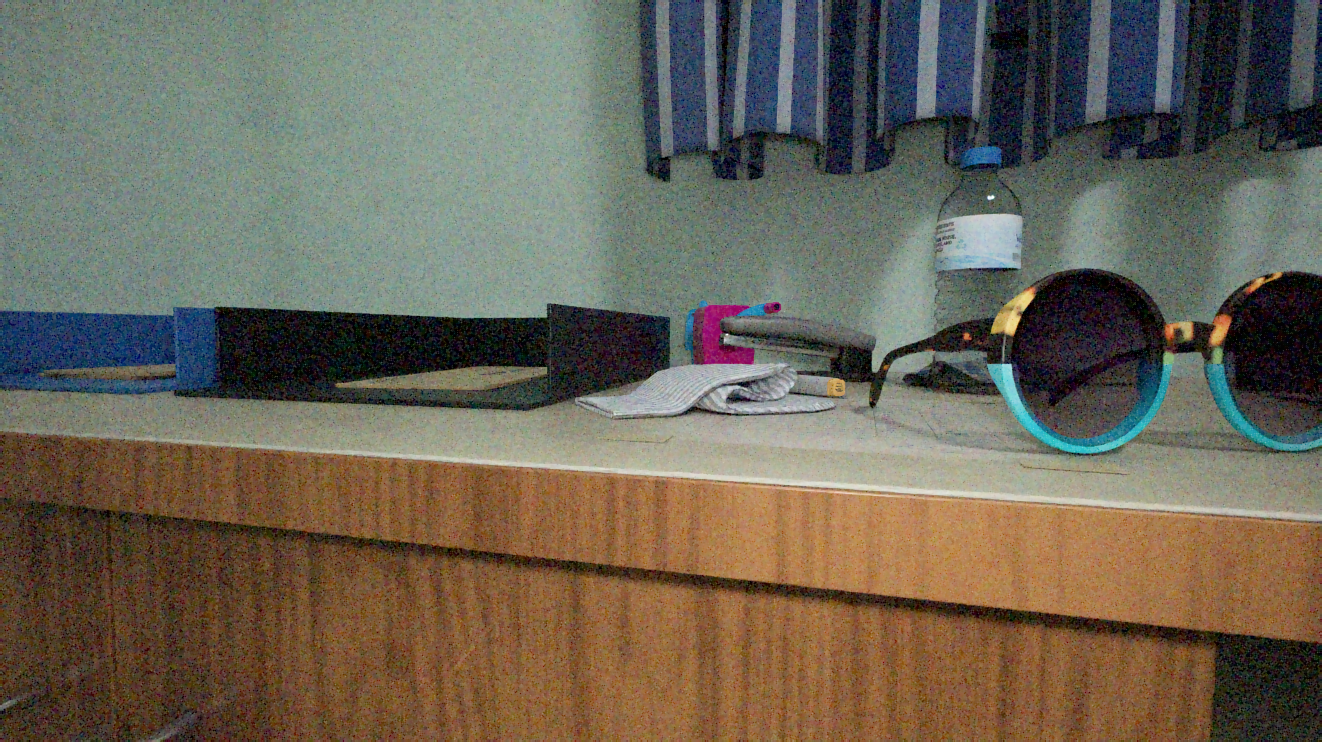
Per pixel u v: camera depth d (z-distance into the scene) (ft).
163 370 1.654
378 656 0.800
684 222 2.479
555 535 0.636
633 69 2.500
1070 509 0.510
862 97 2.149
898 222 2.267
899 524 0.546
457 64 2.709
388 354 1.953
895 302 2.285
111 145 2.327
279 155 2.989
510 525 0.649
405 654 0.788
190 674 0.889
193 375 1.468
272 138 2.995
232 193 2.812
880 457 0.692
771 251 2.394
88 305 2.264
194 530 0.872
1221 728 1.995
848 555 0.559
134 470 0.789
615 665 0.711
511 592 0.742
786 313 2.392
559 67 2.584
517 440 0.790
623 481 0.613
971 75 1.639
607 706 0.717
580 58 2.557
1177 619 0.494
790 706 0.660
